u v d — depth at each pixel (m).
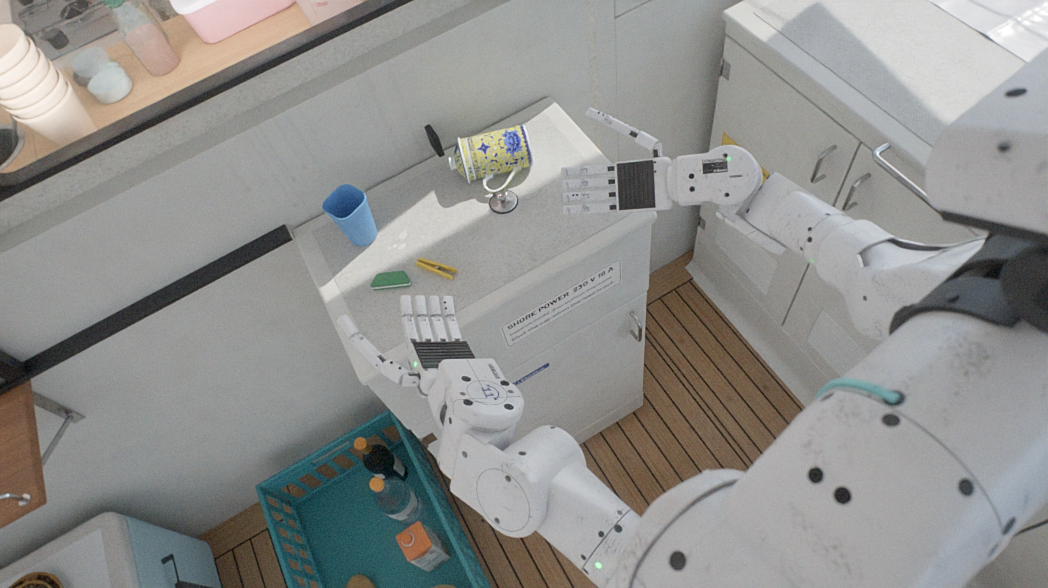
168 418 1.430
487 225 1.138
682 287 2.068
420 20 1.077
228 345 1.356
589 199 1.030
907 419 0.296
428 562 1.654
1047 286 0.277
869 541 0.286
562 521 0.621
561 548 0.629
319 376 1.602
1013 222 0.267
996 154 0.262
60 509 1.472
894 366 0.321
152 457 1.503
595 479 0.657
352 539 1.805
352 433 1.723
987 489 0.281
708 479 0.355
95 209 0.985
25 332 1.081
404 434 1.699
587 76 1.307
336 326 1.081
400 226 1.166
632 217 1.104
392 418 1.728
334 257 1.152
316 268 1.148
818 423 0.321
